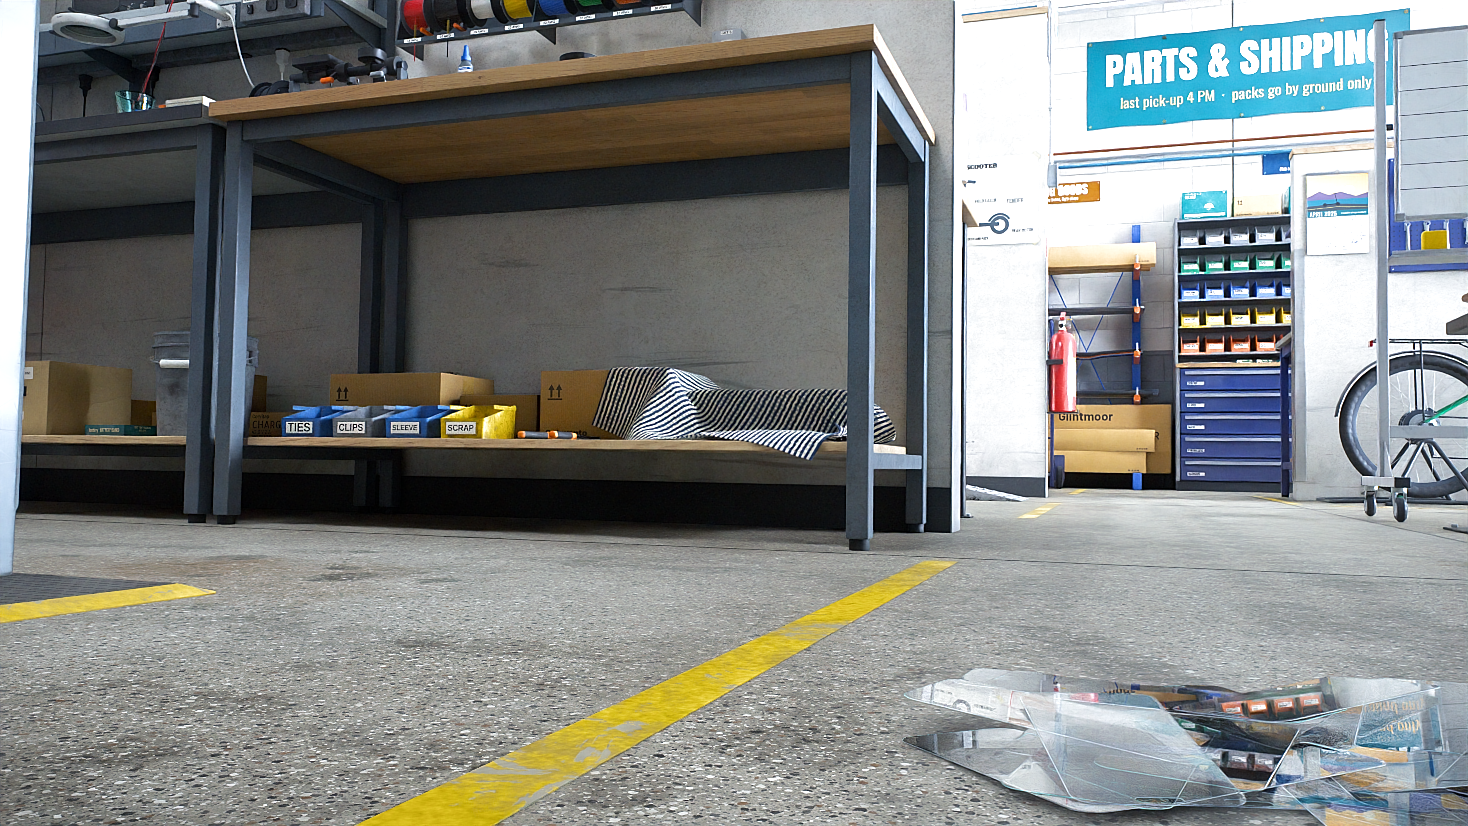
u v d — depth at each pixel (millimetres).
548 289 2825
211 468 2416
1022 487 5527
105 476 3283
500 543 1946
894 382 2517
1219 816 474
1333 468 5664
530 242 2849
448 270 2927
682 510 2670
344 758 543
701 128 2404
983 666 820
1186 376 7861
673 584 1336
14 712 630
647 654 848
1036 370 5536
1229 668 828
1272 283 8001
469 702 672
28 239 452
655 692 705
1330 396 5685
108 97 3357
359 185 2769
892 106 2122
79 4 3072
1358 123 8048
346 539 1986
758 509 2606
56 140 2577
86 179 2939
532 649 863
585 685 728
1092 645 925
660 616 1058
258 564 1506
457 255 2920
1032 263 5567
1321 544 2264
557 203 2772
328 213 3004
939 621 1053
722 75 2029
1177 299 8105
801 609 1125
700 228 2694
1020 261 5587
